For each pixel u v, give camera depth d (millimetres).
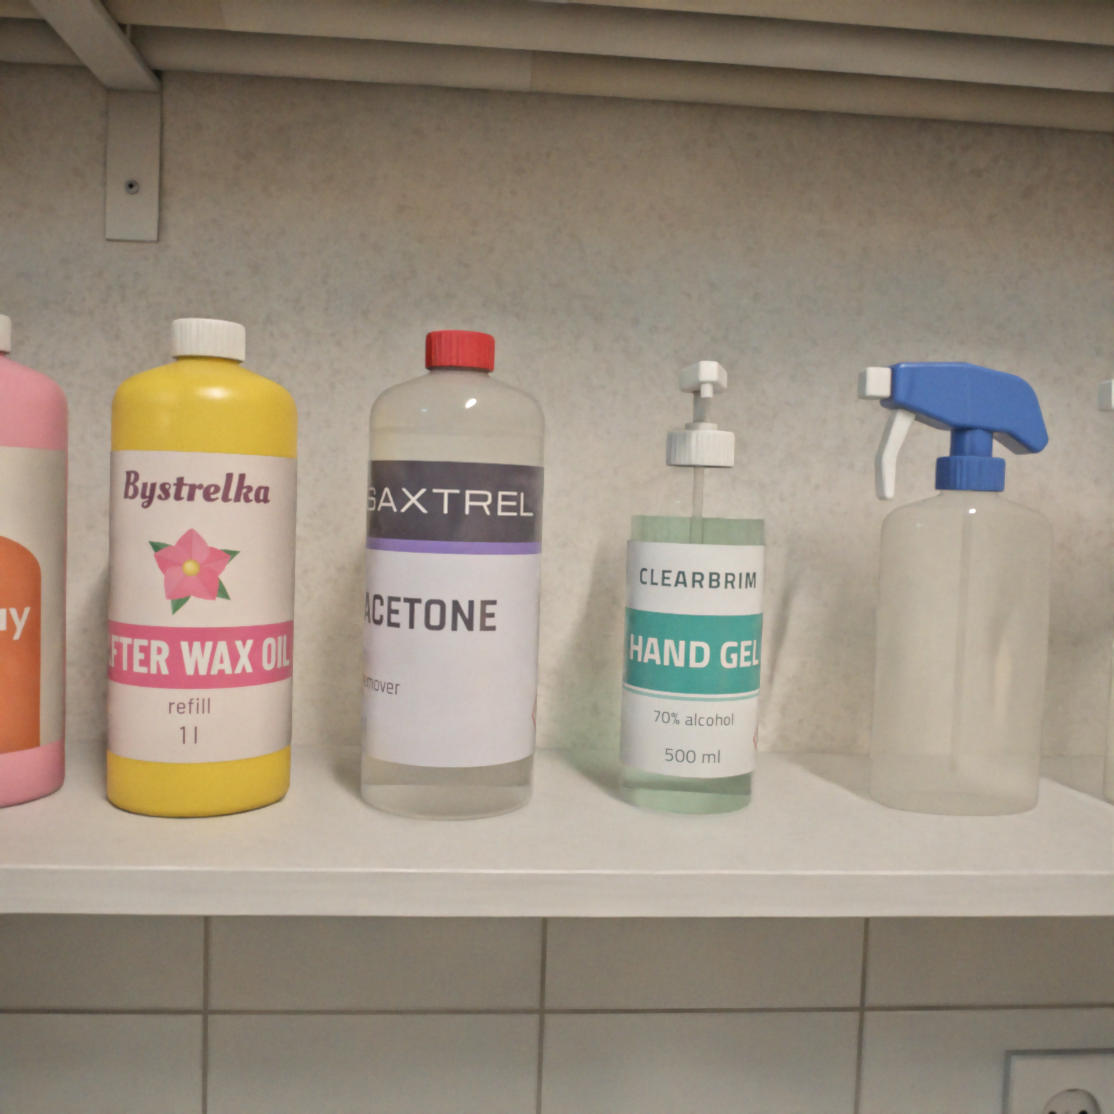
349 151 627
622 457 650
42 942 628
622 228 642
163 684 481
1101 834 510
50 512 504
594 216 641
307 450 634
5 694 487
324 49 577
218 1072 640
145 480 479
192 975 636
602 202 641
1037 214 662
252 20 529
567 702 655
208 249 624
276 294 628
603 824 502
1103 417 673
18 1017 629
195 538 479
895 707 672
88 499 625
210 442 479
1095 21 503
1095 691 682
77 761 582
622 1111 662
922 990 673
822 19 507
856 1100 674
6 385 481
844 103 612
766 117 646
